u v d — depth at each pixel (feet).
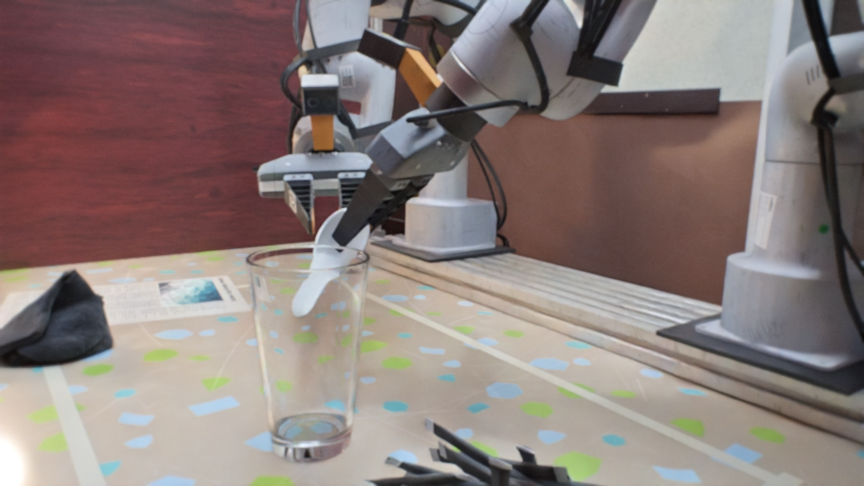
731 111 3.119
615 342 2.302
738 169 3.118
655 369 2.167
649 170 3.522
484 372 2.107
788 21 2.870
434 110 1.760
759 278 1.896
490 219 3.502
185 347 2.280
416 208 3.351
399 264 3.474
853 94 1.631
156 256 3.787
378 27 4.344
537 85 1.689
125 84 3.540
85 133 3.465
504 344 2.385
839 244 1.710
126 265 3.547
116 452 1.550
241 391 1.917
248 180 4.039
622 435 1.692
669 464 1.550
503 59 1.624
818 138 1.740
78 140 3.451
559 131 4.022
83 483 1.413
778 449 1.635
